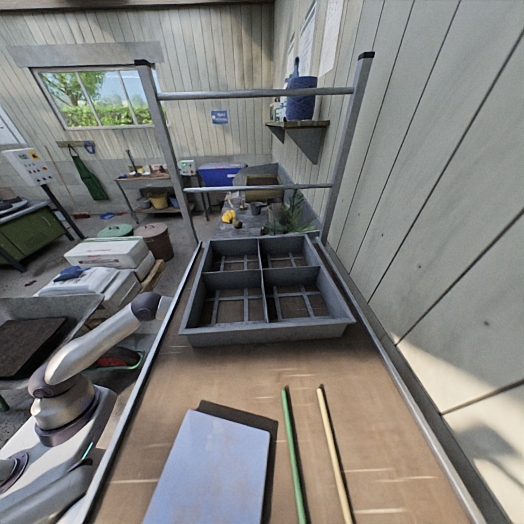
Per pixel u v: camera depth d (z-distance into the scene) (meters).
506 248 0.261
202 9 2.432
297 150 1.457
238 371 0.375
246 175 2.518
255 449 0.275
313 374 0.366
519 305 0.250
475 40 0.288
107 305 1.602
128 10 2.422
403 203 0.438
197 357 0.400
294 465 0.264
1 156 3.436
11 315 1.353
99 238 2.118
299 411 0.320
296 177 1.525
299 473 0.264
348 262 0.712
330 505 0.241
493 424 0.282
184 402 0.335
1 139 3.260
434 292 0.369
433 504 0.240
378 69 0.507
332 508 0.239
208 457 0.269
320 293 0.533
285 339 0.419
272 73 2.829
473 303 0.303
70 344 0.543
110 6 2.346
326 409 0.321
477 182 0.292
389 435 0.293
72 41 2.578
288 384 0.354
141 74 0.446
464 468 0.325
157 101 0.482
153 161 3.552
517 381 0.255
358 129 0.613
